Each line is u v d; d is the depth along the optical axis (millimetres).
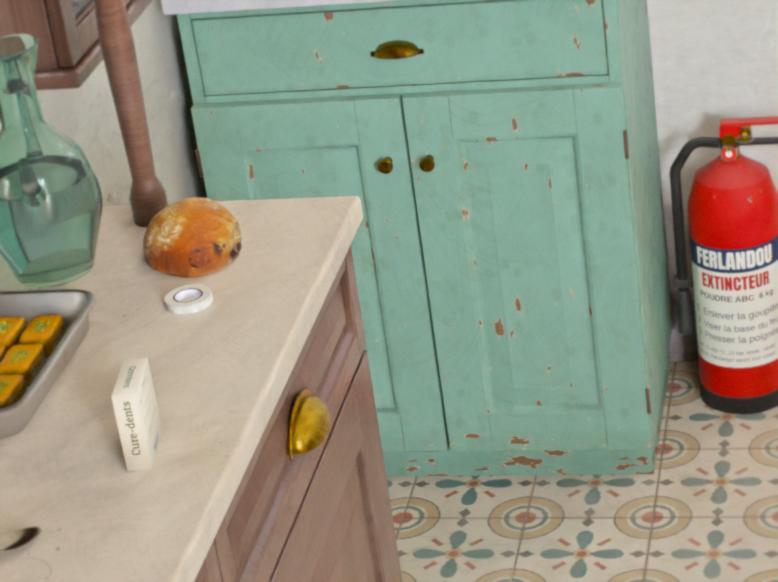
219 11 3079
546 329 3238
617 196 3109
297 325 2006
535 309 3226
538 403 3311
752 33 3414
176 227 2119
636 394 3260
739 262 3395
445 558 3258
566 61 3046
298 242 2170
